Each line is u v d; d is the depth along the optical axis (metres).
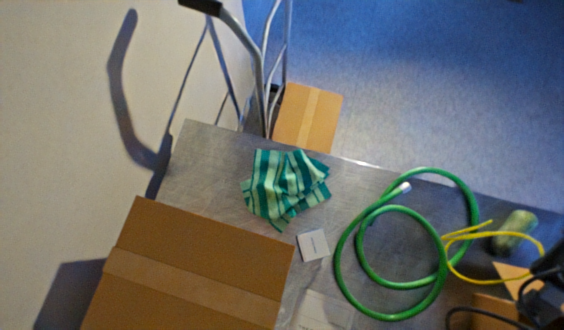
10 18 0.348
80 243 0.576
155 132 0.753
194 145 0.797
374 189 0.764
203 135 0.804
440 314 0.693
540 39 1.846
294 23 1.893
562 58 1.813
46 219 0.478
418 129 1.714
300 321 0.691
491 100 1.752
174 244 0.537
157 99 0.722
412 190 0.762
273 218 0.722
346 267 0.720
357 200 0.758
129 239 0.540
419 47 1.842
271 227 0.744
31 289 0.485
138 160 0.708
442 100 1.756
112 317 0.509
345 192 0.763
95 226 0.609
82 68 0.472
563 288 0.450
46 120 0.431
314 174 0.752
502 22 1.878
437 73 1.798
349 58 1.829
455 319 0.690
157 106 0.730
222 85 1.186
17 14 0.355
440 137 1.701
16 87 0.376
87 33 0.464
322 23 1.890
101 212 0.617
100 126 0.547
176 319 0.507
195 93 0.941
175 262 0.529
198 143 0.799
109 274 0.526
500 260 0.720
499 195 1.619
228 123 1.423
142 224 0.546
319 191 0.762
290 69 1.815
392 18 1.894
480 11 1.899
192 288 0.518
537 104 1.743
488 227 0.738
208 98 1.067
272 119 1.739
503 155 1.672
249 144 0.796
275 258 0.529
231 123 1.479
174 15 0.700
